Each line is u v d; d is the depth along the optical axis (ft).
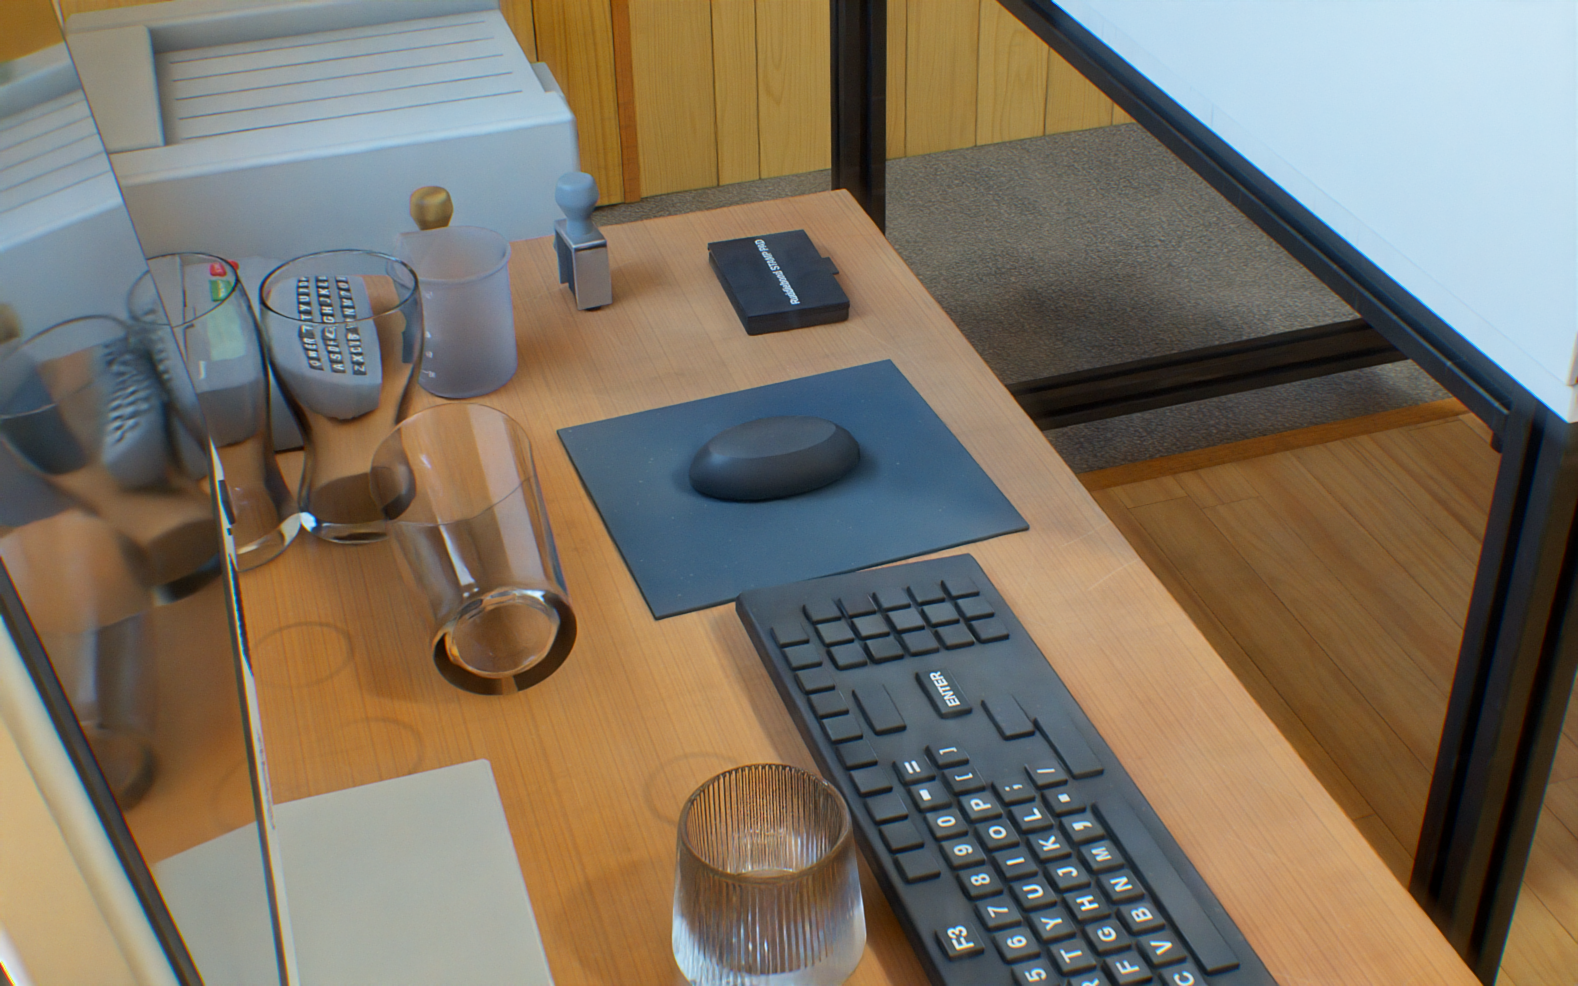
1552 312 3.008
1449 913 3.722
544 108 4.770
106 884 1.497
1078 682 3.290
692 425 3.950
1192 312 9.278
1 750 1.392
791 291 4.322
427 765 3.135
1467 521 7.845
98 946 1.512
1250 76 3.751
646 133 10.166
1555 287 2.990
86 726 1.497
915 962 2.783
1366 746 6.746
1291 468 8.175
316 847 2.924
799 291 4.321
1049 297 9.413
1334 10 3.430
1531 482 3.280
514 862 2.898
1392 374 8.791
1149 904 2.779
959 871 2.835
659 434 3.924
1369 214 3.446
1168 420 8.491
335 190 4.648
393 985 2.700
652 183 10.327
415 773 3.120
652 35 9.895
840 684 3.183
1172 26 4.013
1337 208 3.580
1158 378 7.389
